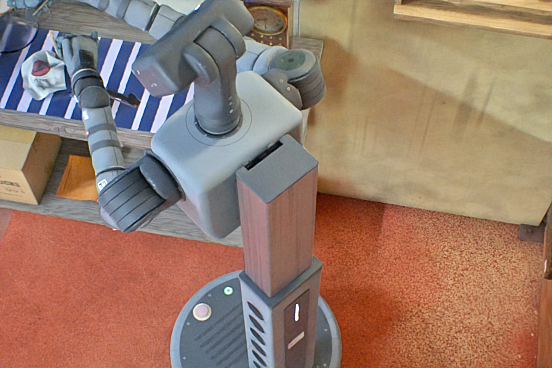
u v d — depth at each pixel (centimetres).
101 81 191.6
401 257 274.2
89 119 184.8
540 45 206.8
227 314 241.8
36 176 254.7
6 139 247.9
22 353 259.7
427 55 217.2
